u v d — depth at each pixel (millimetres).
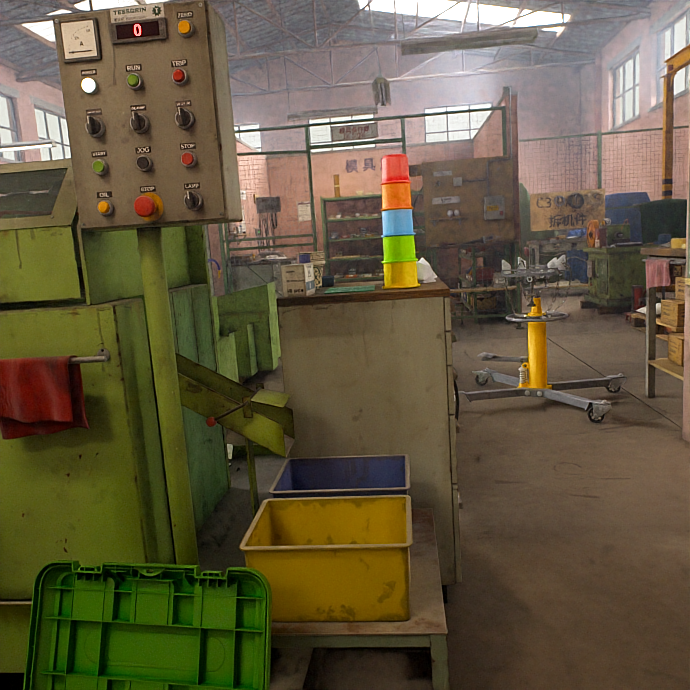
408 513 1223
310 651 1411
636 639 1496
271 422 1399
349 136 6701
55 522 1323
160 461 1415
